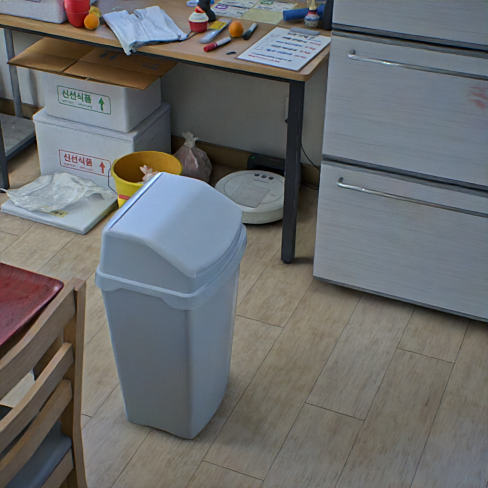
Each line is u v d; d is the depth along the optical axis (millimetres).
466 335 3083
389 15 2660
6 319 1931
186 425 2647
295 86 3022
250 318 3141
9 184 3794
